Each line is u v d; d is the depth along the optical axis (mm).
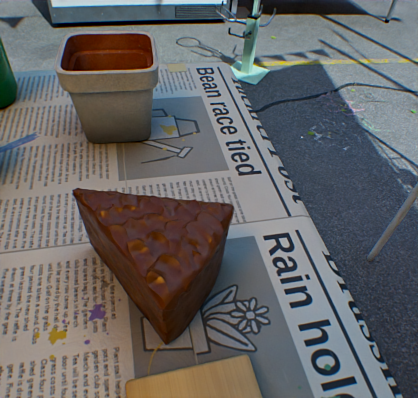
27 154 355
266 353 238
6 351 227
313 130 1642
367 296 1079
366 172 1467
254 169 361
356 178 1438
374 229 1261
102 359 229
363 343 246
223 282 272
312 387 225
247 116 424
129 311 252
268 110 1730
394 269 1151
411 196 943
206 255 211
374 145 1597
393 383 232
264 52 2163
